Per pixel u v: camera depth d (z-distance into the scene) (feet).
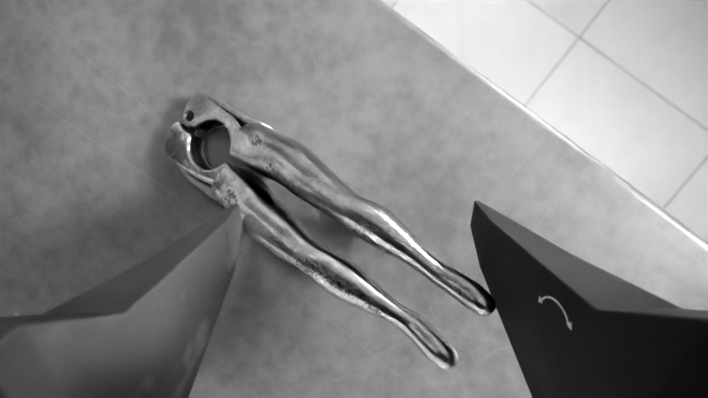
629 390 0.214
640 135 3.257
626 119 3.263
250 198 0.428
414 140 0.488
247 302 0.514
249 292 0.514
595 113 3.284
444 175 0.486
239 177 0.439
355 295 0.382
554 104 3.311
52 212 0.536
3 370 0.165
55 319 0.199
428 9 3.385
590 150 3.296
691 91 3.211
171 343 0.292
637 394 0.209
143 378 0.262
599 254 0.471
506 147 0.478
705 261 0.461
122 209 0.527
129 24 0.518
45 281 0.540
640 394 0.207
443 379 0.493
